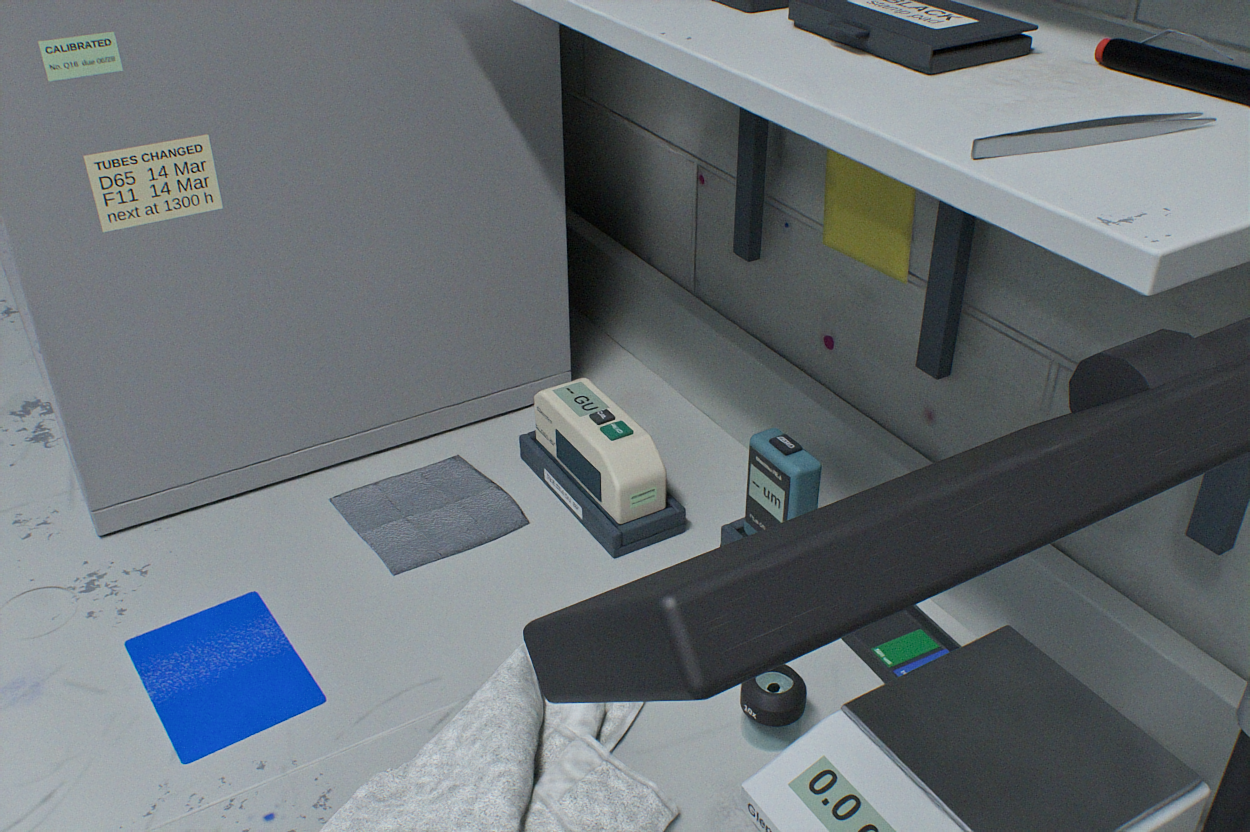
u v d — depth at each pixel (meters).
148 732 0.837
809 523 0.303
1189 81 0.559
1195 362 0.360
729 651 0.247
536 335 1.156
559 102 1.051
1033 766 0.729
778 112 0.575
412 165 1.007
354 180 0.987
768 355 1.082
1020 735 0.750
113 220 0.902
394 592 0.961
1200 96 0.557
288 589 0.965
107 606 0.948
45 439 1.153
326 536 1.023
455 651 0.903
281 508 1.057
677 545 1.010
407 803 0.738
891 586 0.265
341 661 0.895
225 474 1.052
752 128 0.999
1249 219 0.435
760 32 0.656
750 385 1.094
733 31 0.658
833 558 0.261
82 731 0.838
